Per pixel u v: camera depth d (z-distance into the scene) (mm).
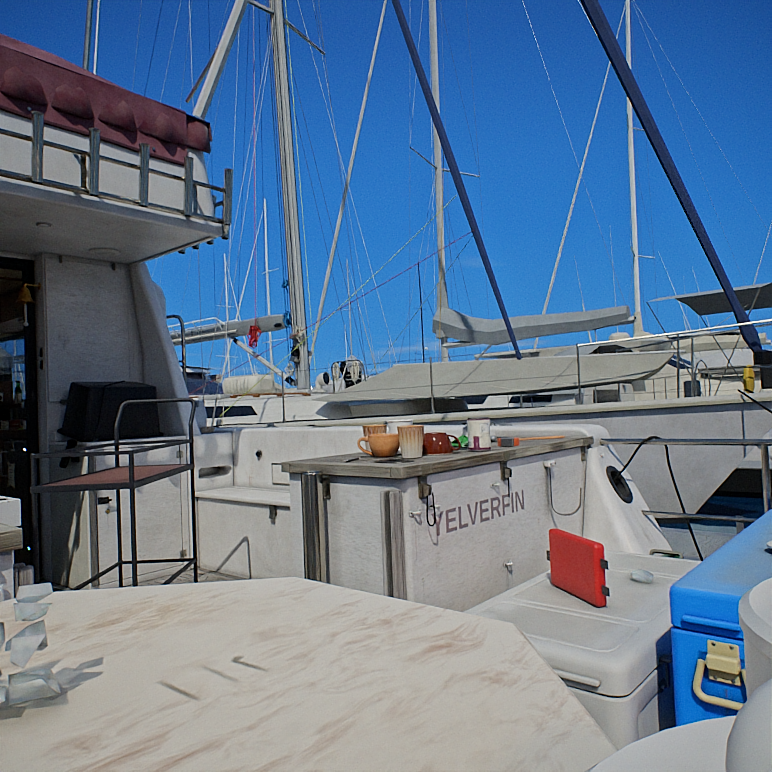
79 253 4033
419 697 463
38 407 4014
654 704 1501
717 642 1312
